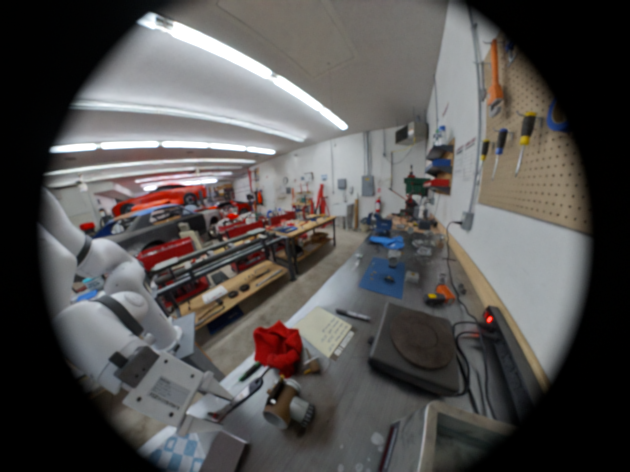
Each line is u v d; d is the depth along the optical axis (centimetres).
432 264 71.7
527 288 21.3
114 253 23.8
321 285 197.3
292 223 250.2
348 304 53.1
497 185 37.3
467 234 67.0
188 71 89.0
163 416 7.9
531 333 16.2
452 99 77.8
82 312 7.4
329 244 342.1
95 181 232.4
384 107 211.9
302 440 16.0
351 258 89.6
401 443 9.9
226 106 174.7
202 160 400.7
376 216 134.9
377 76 134.3
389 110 220.5
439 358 22.4
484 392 15.7
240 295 152.5
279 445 15.0
